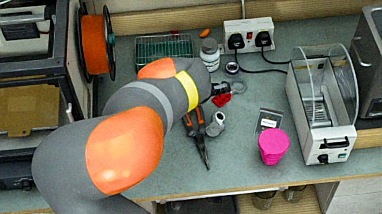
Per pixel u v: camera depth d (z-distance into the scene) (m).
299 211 1.728
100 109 1.574
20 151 1.382
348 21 1.772
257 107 1.567
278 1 1.708
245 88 1.602
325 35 1.736
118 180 0.820
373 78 1.299
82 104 1.300
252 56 1.687
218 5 1.702
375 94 1.337
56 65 1.106
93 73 1.349
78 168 0.819
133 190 1.412
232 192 1.470
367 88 1.343
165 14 1.694
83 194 0.847
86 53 1.293
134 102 0.946
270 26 1.614
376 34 1.270
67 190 0.846
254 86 1.615
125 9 1.686
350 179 1.447
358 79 1.400
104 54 1.300
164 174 1.439
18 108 1.430
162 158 1.469
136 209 0.925
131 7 1.682
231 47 1.626
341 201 1.617
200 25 1.752
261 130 1.518
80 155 0.818
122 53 1.706
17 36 1.498
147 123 0.869
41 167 0.857
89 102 1.413
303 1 1.713
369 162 1.449
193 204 1.747
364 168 1.438
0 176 1.361
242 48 1.635
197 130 1.523
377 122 1.436
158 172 1.443
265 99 1.584
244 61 1.675
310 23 1.770
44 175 0.857
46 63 1.110
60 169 0.833
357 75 1.404
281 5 1.717
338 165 1.445
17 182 1.383
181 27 1.750
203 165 1.453
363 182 1.523
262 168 1.444
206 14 1.714
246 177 1.429
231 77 1.634
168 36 1.685
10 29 1.473
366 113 1.402
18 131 1.386
